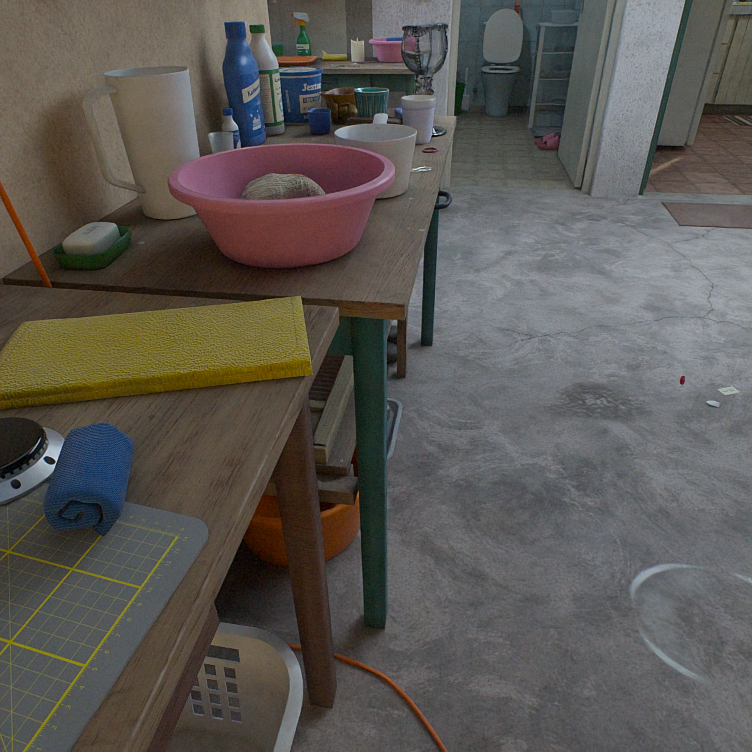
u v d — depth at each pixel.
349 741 0.986
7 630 0.325
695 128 4.265
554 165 4.076
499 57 5.610
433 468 1.540
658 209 3.252
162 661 0.311
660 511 1.401
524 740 0.982
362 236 0.890
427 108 1.355
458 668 1.088
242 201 0.691
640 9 2.916
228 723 0.984
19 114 0.798
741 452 1.571
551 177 3.826
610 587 1.228
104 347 0.568
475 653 1.112
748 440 1.611
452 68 3.272
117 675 0.303
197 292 0.742
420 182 1.130
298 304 0.634
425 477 1.512
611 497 1.442
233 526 0.389
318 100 1.620
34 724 0.283
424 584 1.242
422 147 1.374
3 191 0.635
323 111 1.528
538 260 2.683
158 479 0.427
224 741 0.986
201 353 0.552
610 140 3.273
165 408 0.499
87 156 0.944
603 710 1.021
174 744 0.983
